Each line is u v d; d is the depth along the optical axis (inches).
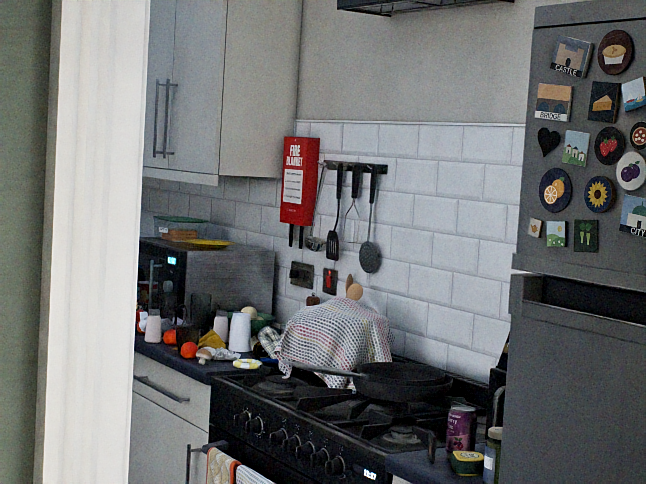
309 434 108.97
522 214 78.55
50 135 30.32
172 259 152.59
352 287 136.03
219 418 125.41
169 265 153.51
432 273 130.44
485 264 122.40
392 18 138.09
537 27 77.86
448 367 127.77
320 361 123.02
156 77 168.20
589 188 72.48
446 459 96.68
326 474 106.29
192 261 152.03
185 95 159.46
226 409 123.97
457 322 126.45
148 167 170.67
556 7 75.78
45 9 30.19
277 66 155.21
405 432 104.69
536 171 77.33
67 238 30.31
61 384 30.66
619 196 70.87
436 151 129.93
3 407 30.71
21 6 29.84
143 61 31.87
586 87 73.36
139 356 145.44
